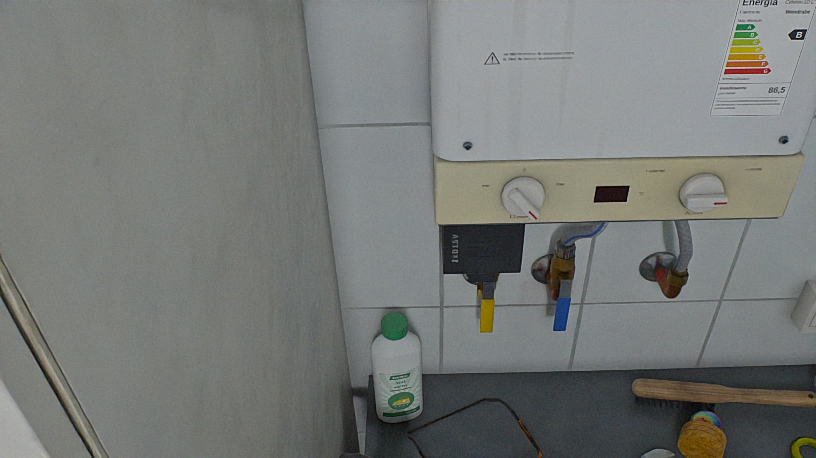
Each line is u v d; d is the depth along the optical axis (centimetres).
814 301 93.5
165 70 32.3
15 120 20.0
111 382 25.9
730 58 52.7
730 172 59.5
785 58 52.6
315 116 78.7
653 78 53.9
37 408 21.0
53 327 21.9
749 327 101.7
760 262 93.5
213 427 38.4
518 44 52.2
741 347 104.5
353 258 93.3
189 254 35.2
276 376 55.1
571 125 56.7
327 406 83.1
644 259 93.0
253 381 47.7
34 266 20.9
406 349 92.0
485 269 68.4
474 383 106.7
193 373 35.3
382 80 76.6
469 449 97.5
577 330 102.3
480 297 88.5
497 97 55.1
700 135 57.2
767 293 97.2
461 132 57.1
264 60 53.2
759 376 105.6
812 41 51.8
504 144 57.9
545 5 50.3
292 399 61.5
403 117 79.6
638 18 50.8
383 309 99.5
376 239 91.1
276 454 54.3
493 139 57.6
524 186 59.2
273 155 55.9
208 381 37.7
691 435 91.8
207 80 38.7
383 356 91.9
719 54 52.6
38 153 21.2
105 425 25.3
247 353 46.3
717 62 53.0
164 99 32.1
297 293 65.2
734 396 98.6
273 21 56.7
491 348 104.6
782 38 51.6
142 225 29.3
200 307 36.7
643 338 103.2
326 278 84.9
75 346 23.3
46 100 21.7
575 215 62.6
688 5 50.1
